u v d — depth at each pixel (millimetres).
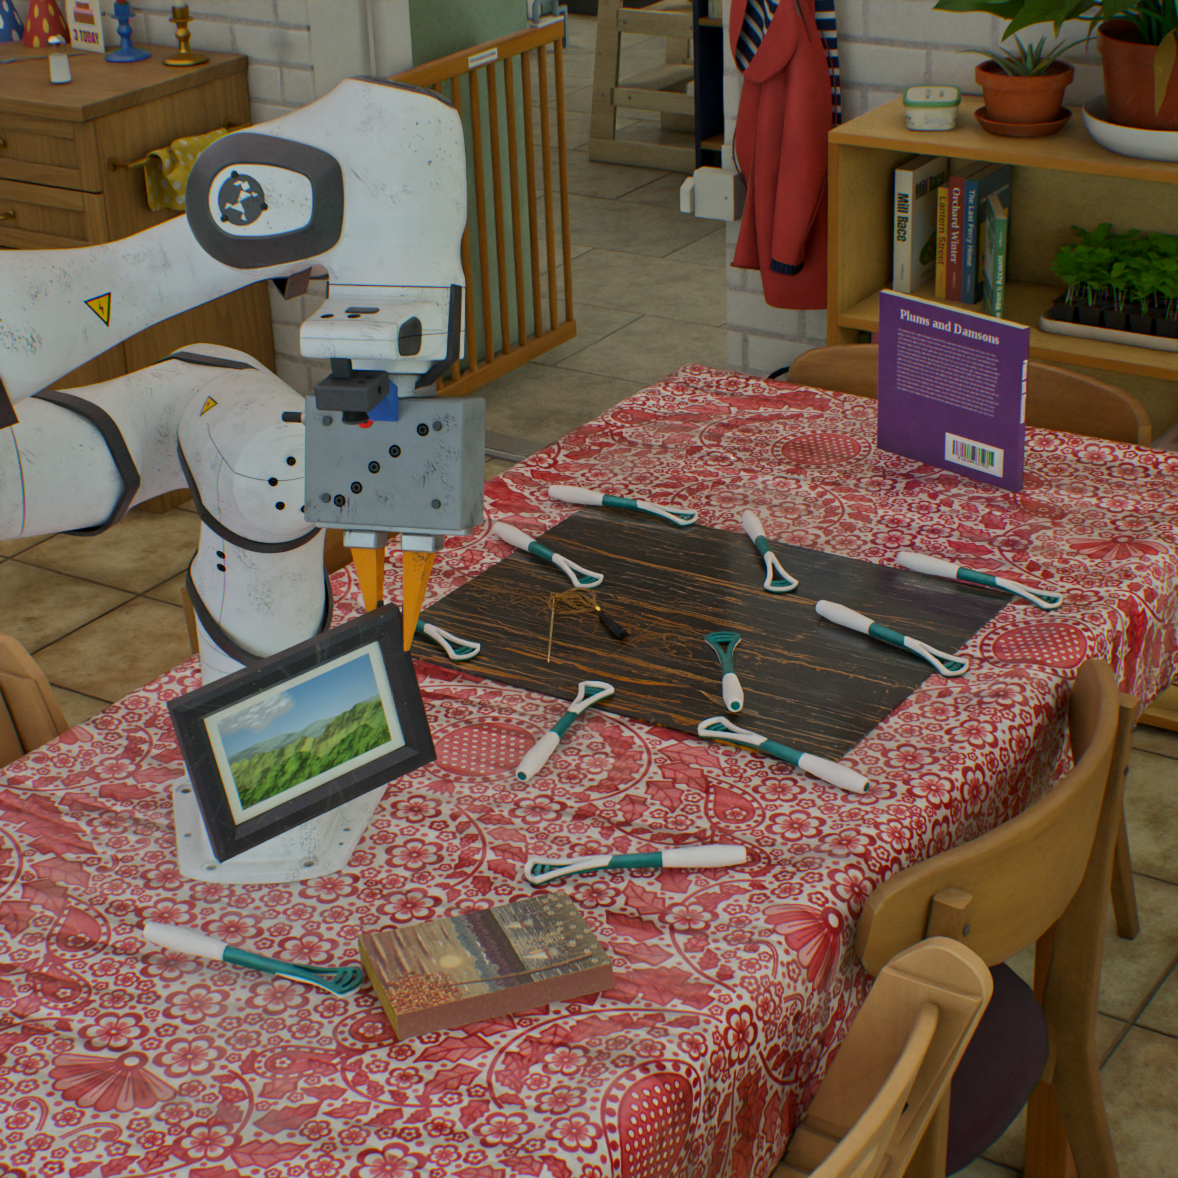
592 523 2521
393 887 1880
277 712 1509
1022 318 3555
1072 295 3509
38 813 2010
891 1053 1754
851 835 1911
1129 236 3549
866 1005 1749
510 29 5084
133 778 2059
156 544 4389
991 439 2559
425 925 1788
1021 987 2234
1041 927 1953
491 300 5235
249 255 1476
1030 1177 2634
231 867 1899
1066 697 2169
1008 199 3651
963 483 2588
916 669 2181
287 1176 1560
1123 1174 2657
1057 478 2591
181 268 1606
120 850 1949
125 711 2169
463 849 1928
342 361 1436
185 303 1614
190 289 1609
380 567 1534
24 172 4281
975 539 2451
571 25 8534
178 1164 1575
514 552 2460
